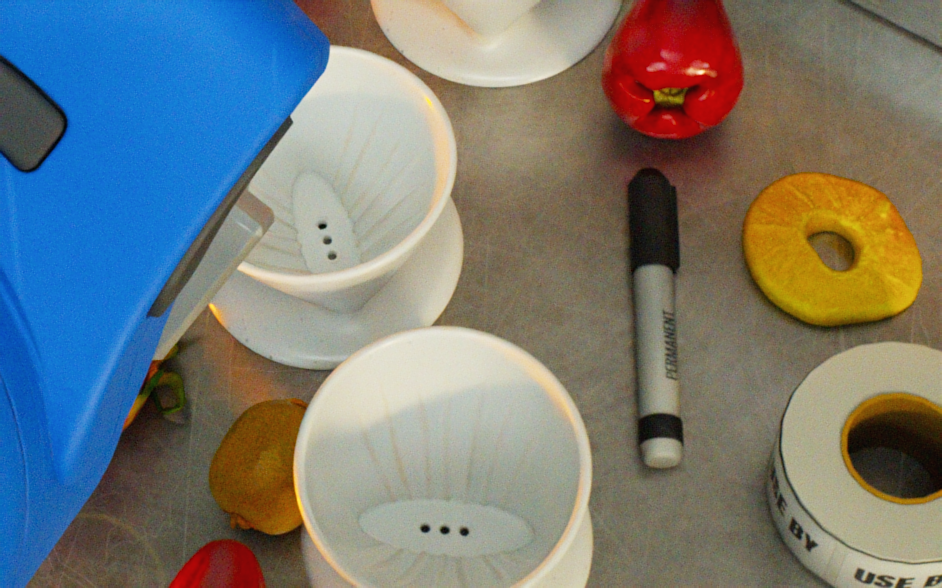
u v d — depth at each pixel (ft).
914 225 3.014
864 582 2.722
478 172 3.165
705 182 3.098
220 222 0.969
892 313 2.940
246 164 0.894
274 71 0.886
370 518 2.907
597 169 3.136
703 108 3.017
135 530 2.983
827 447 2.709
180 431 3.044
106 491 3.018
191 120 0.890
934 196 3.030
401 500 2.908
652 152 3.135
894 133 3.087
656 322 2.943
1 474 0.869
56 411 0.911
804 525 2.713
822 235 3.029
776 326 2.975
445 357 2.781
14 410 0.884
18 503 0.884
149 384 2.960
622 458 2.920
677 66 2.984
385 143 3.030
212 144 0.890
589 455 2.645
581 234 3.090
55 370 0.908
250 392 3.055
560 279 3.062
